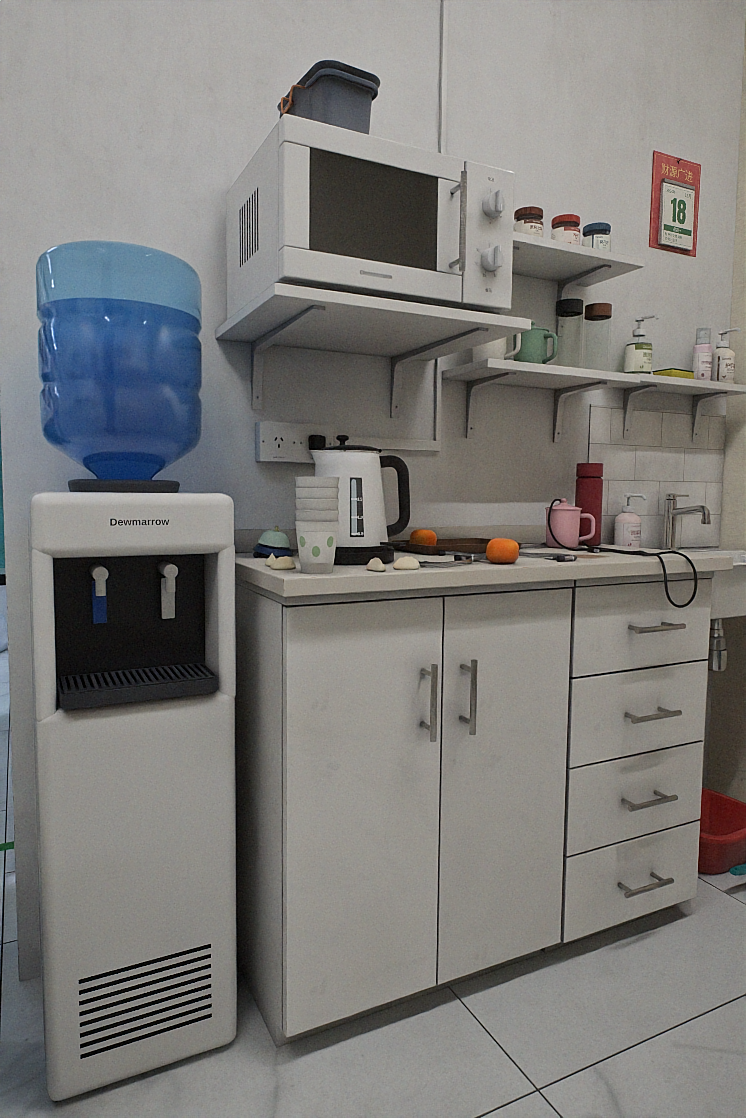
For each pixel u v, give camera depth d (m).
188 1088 1.175
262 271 1.254
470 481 1.806
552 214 1.855
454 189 1.267
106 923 1.135
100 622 1.165
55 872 1.095
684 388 1.989
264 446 1.525
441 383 1.730
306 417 1.598
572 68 1.847
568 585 1.397
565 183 1.866
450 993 1.403
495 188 1.322
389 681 1.237
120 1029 1.158
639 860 1.550
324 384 1.611
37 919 1.428
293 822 1.177
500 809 1.368
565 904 1.463
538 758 1.401
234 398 1.523
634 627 1.466
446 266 1.289
